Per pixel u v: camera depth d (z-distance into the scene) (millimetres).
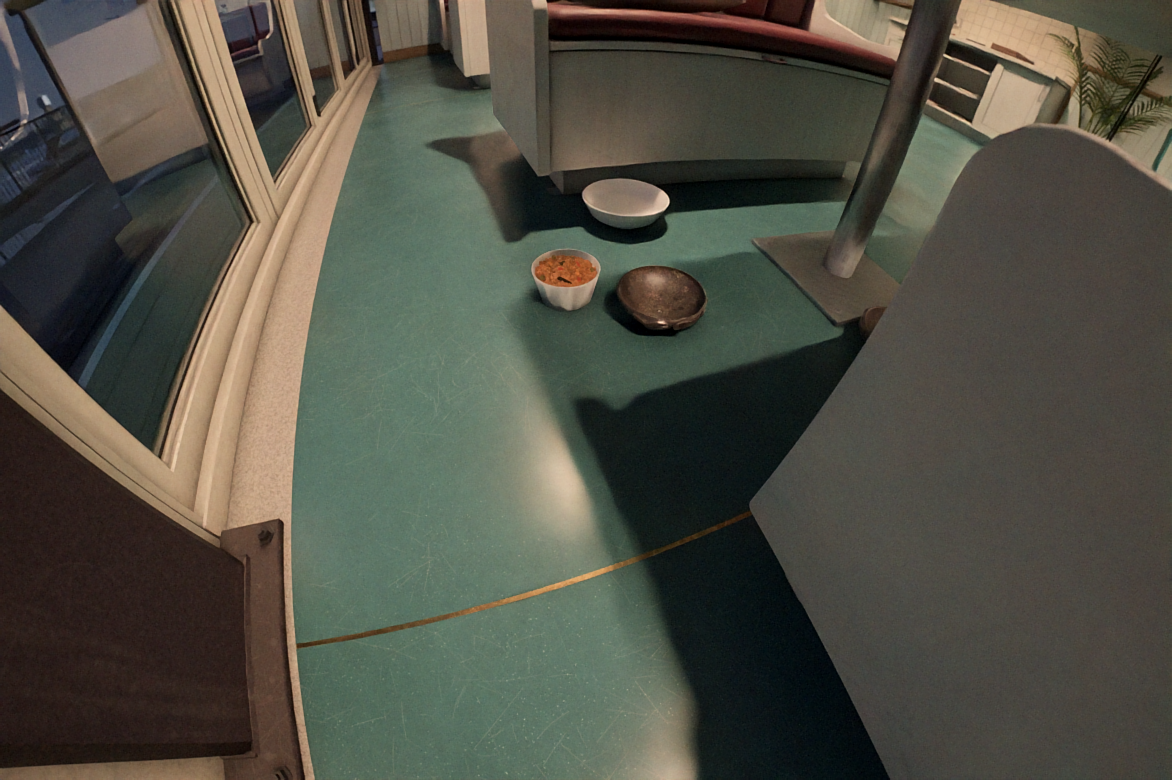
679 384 644
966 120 2536
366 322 726
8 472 143
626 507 515
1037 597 133
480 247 880
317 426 578
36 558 149
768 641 403
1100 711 90
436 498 515
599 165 958
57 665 135
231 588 371
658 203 958
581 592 446
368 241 909
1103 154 80
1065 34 1556
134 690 186
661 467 552
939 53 449
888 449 231
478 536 486
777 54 842
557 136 870
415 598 432
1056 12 409
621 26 703
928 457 201
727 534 490
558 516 506
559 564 467
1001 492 156
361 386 629
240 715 290
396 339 697
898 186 1312
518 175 1130
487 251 869
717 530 494
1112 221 85
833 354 695
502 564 465
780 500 360
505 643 406
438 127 1477
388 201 1044
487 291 781
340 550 461
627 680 383
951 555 189
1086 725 95
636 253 871
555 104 811
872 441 244
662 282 765
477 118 1539
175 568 293
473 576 454
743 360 679
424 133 1434
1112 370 96
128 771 165
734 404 620
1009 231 129
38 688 116
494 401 617
